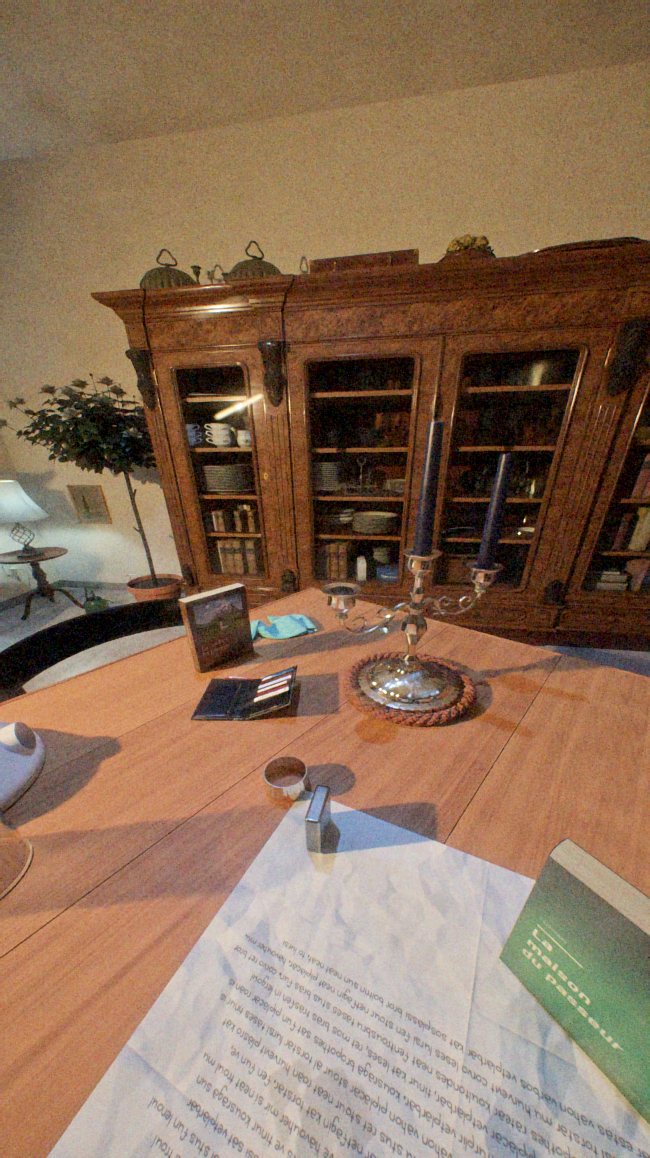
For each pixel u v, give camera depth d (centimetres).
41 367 207.7
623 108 133.1
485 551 49.1
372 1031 22.8
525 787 39.1
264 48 122.2
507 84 134.7
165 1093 20.7
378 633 72.0
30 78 131.2
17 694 67.4
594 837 34.0
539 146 140.5
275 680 54.3
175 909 29.0
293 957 26.1
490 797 38.0
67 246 179.1
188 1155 18.8
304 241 164.3
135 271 179.5
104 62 126.1
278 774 40.9
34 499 249.0
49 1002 24.1
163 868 31.8
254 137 151.4
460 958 26.0
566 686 55.4
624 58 126.6
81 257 180.3
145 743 45.5
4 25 114.8
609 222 146.9
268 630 73.0
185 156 157.4
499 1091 20.6
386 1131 19.4
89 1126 19.7
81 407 164.2
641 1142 19.1
